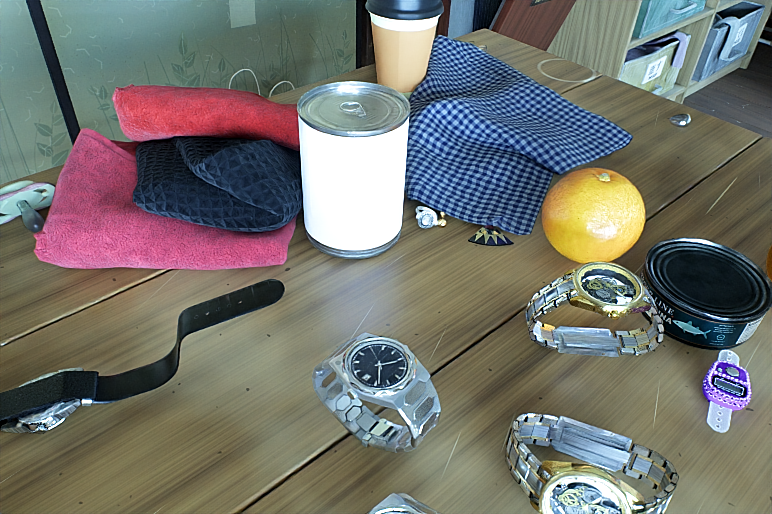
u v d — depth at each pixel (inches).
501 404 15.07
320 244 19.13
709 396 15.16
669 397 15.40
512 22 63.38
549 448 14.17
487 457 13.94
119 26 52.27
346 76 29.31
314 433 14.28
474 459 13.89
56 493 12.94
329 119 17.04
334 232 18.50
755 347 16.79
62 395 13.81
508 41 33.46
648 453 13.25
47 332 16.37
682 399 15.36
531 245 19.91
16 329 16.40
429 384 12.54
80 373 14.37
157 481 13.23
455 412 14.84
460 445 14.15
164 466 13.51
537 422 13.89
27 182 19.48
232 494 13.07
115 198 18.78
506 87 26.99
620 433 14.54
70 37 50.13
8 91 50.32
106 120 55.63
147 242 17.69
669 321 16.65
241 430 14.27
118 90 20.16
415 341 16.57
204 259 17.93
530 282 18.54
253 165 18.21
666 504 12.46
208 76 60.26
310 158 17.38
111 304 17.24
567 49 76.33
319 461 13.72
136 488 13.09
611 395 15.39
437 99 24.25
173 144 20.88
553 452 14.09
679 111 27.69
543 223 18.80
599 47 73.03
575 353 16.37
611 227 17.37
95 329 16.51
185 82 58.94
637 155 24.55
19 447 13.74
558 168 22.79
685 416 14.97
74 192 18.45
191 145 19.62
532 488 12.50
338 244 18.75
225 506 12.86
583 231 17.54
